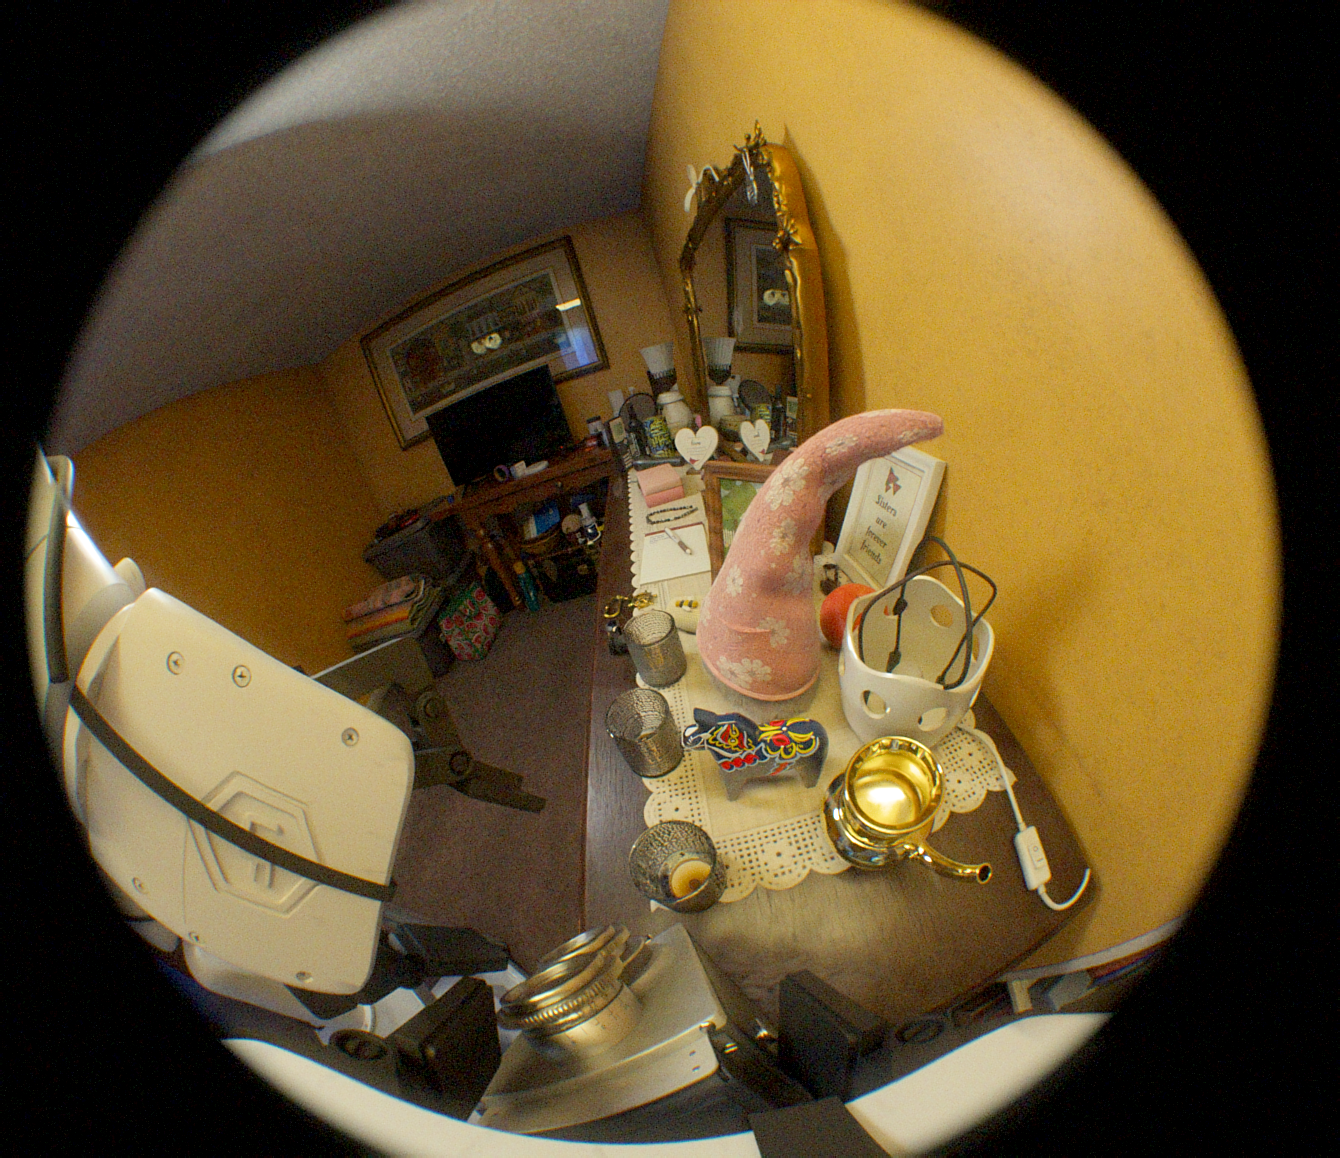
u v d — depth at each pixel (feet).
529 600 6.952
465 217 3.093
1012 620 0.870
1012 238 0.360
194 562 2.489
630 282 5.311
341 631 5.385
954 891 0.545
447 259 4.139
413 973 0.212
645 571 2.210
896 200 0.638
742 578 0.961
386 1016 0.622
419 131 1.126
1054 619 0.676
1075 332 0.345
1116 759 0.382
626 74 1.157
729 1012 0.164
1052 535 0.645
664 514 2.867
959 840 0.651
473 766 0.382
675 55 0.812
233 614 3.126
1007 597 0.884
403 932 0.272
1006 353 0.602
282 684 0.203
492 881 2.936
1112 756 0.401
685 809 1.026
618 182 3.443
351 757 0.237
